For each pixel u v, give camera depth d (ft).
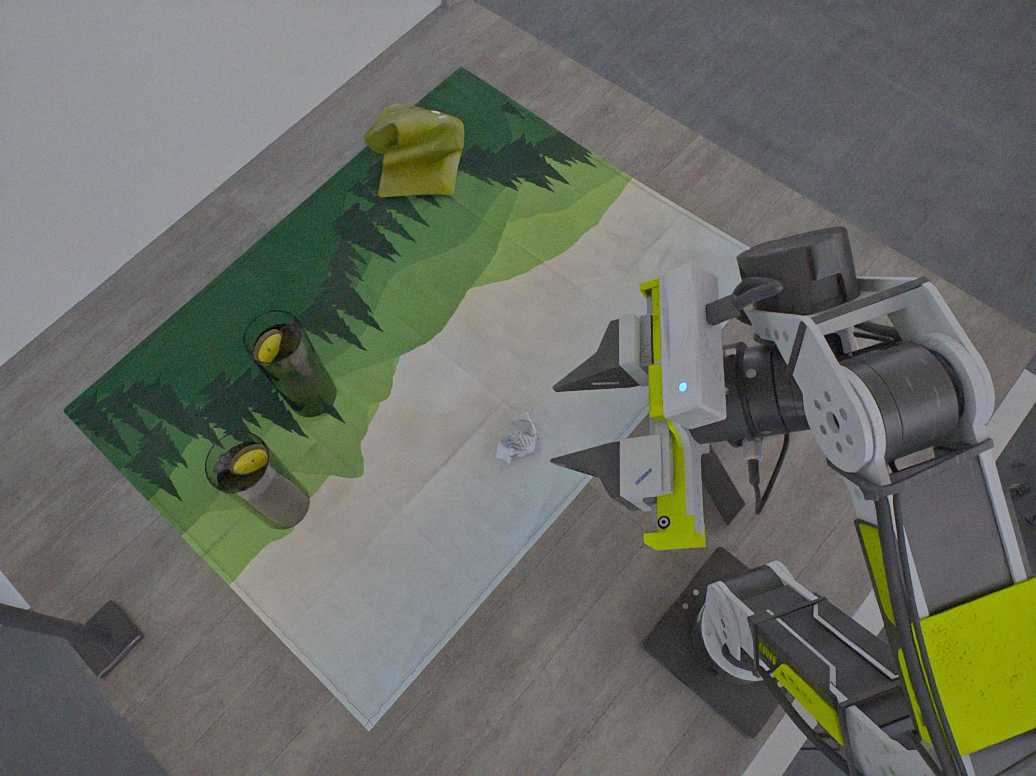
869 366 1.264
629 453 1.632
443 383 3.235
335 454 3.132
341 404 3.221
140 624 2.901
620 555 2.910
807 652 1.919
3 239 3.033
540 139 3.734
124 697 2.798
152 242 3.613
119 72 2.983
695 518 1.549
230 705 2.768
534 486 3.034
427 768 2.652
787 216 3.483
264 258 3.539
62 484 3.146
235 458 2.556
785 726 2.654
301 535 3.004
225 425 3.211
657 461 1.591
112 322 3.447
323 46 3.694
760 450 1.562
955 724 1.279
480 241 3.513
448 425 3.158
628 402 3.156
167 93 3.200
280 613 2.887
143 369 3.338
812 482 2.984
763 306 1.480
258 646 2.846
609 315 3.324
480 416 3.166
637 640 2.784
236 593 2.929
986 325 3.213
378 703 2.742
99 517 3.080
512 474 3.059
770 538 2.906
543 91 3.860
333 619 2.868
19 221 3.039
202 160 3.552
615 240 3.477
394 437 3.149
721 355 1.412
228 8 3.178
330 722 2.728
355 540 2.985
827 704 1.769
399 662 2.794
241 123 3.596
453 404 3.194
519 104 3.830
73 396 3.307
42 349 3.409
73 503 3.110
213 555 2.990
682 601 2.782
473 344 3.302
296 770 2.671
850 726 1.713
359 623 2.858
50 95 2.831
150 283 3.520
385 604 2.880
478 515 2.999
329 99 3.914
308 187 3.694
